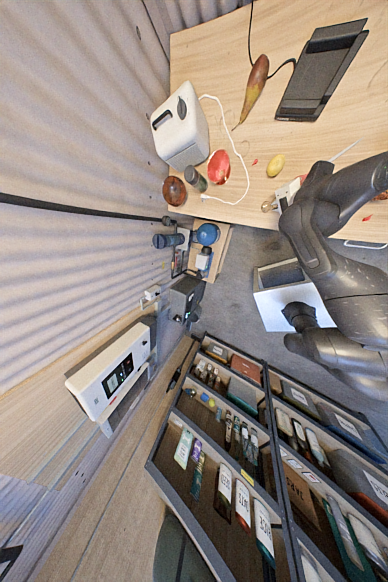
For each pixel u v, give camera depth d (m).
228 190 0.714
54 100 0.416
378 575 1.312
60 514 1.180
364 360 0.322
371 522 1.260
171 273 1.211
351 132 0.513
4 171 0.375
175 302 1.429
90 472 1.341
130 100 0.568
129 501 1.312
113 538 1.217
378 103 0.484
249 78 0.524
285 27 0.507
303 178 0.580
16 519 0.832
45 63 0.391
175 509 1.079
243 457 1.594
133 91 0.568
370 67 0.474
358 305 0.295
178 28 0.621
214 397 1.664
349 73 0.486
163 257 1.098
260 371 2.231
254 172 0.643
